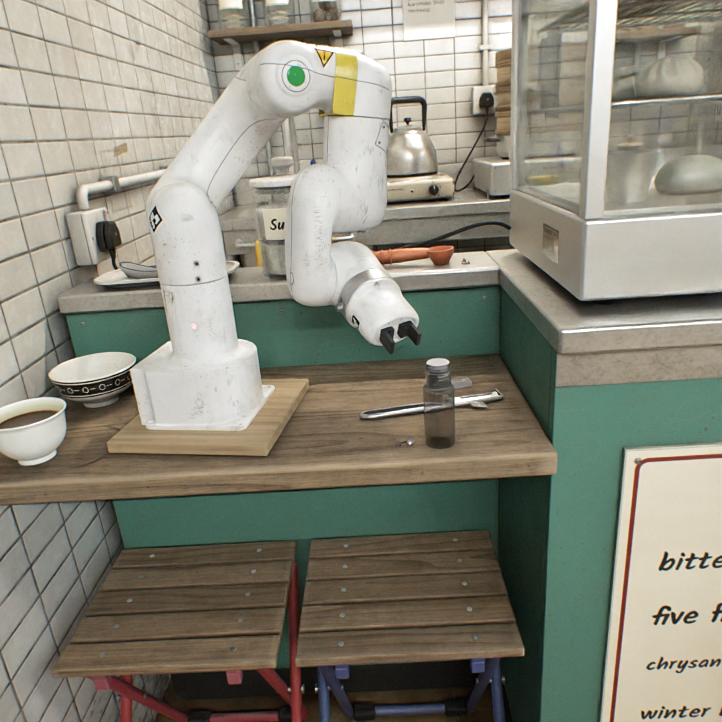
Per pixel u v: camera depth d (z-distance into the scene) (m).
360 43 2.046
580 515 0.729
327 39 2.043
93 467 0.708
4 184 0.845
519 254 0.979
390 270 0.936
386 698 1.245
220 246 0.719
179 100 1.657
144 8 1.435
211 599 0.924
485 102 2.053
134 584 0.967
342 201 0.725
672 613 0.773
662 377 0.664
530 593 0.860
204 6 1.985
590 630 0.791
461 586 0.912
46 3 0.990
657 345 0.627
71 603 0.948
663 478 0.703
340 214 0.732
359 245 0.799
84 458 0.731
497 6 2.004
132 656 0.831
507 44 2.043
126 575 0.989
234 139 0.794
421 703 1.228
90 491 0.688
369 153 0.729
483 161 1.944
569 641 0.798
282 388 0.849
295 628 1.016
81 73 1.096
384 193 0.763
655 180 0.736
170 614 0.900
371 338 0.728
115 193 1.207
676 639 0.787
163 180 0.780
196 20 1.879
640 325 0.621
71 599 0.949
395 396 0.837
